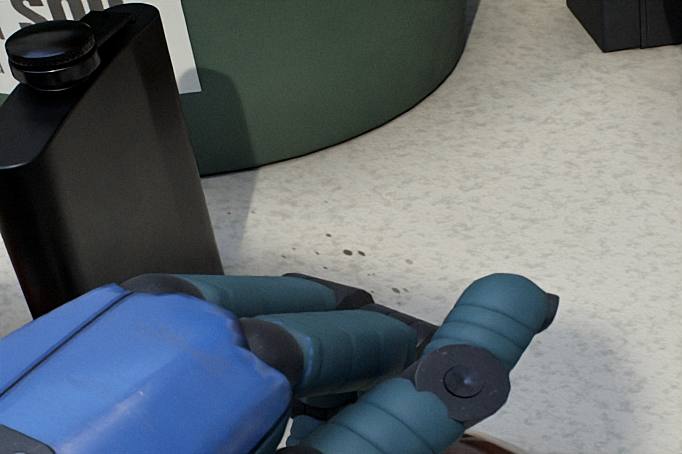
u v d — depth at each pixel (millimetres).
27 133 419
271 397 266
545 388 496
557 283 540
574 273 544
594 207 575
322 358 280
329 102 604
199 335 266
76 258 436
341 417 281
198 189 515
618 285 536
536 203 580
